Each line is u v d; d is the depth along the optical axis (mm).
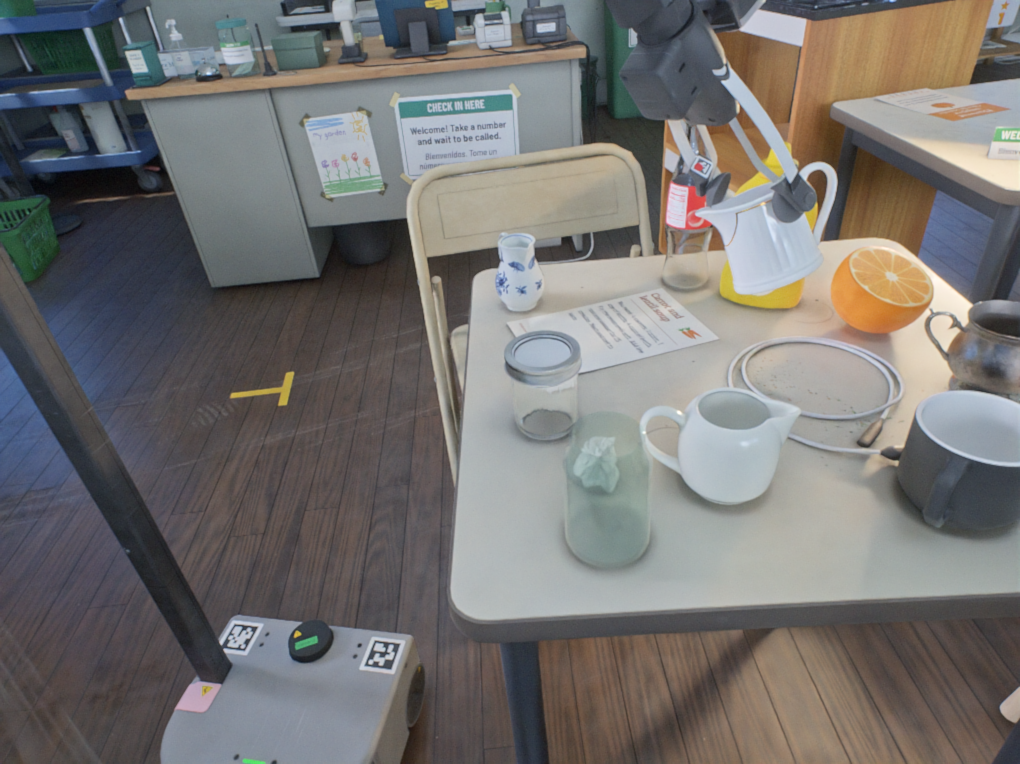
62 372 789
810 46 1510
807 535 547
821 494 582
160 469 1820
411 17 2324
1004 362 617
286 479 1746
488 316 878
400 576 1462
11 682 1335
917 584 503
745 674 1223
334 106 2336
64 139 3947
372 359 2186
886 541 536
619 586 521
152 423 1994
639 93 533
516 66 2302
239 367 2210
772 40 2194
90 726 1246
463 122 2391
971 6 1547
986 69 4447
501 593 524
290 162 2432
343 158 2434
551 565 542
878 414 661
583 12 4259
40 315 759
